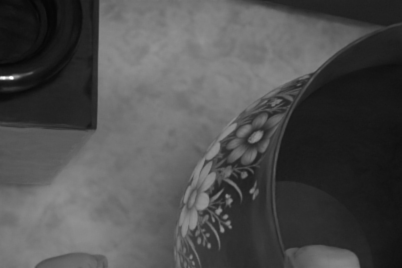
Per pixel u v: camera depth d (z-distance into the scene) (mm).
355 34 411
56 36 287
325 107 355
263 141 286
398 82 334
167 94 385
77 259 213
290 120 360
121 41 385
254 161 285
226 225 287
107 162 373
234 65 394
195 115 386
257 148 287
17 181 352
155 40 389
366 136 368
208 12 397
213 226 292
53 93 291
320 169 383
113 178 372
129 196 372
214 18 397
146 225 371
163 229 373
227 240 287
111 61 382
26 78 282
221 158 300
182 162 380
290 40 403
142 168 376
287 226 381
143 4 391
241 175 287
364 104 352
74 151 314
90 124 292
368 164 377
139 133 379
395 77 330
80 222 366
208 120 387
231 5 400
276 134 265
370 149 372
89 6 300
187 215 311
